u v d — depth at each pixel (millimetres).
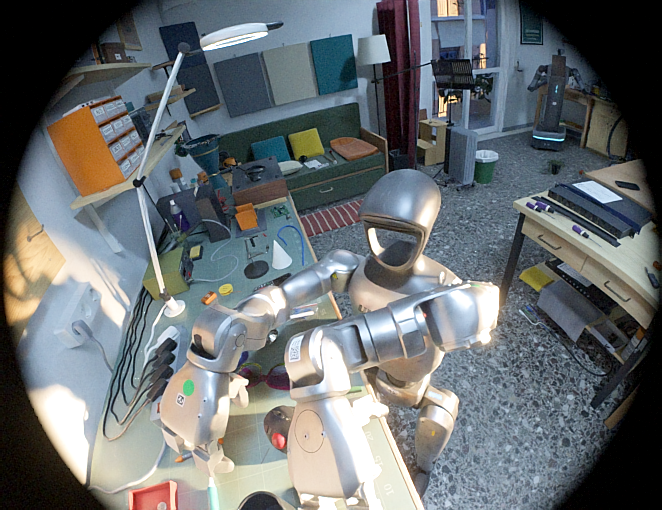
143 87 1664
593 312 1337
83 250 804
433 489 1121
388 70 3199
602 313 1337
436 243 2410
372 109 3641
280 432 527
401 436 1320
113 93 1182
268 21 2776
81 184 745
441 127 3440
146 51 1849
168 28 2370
